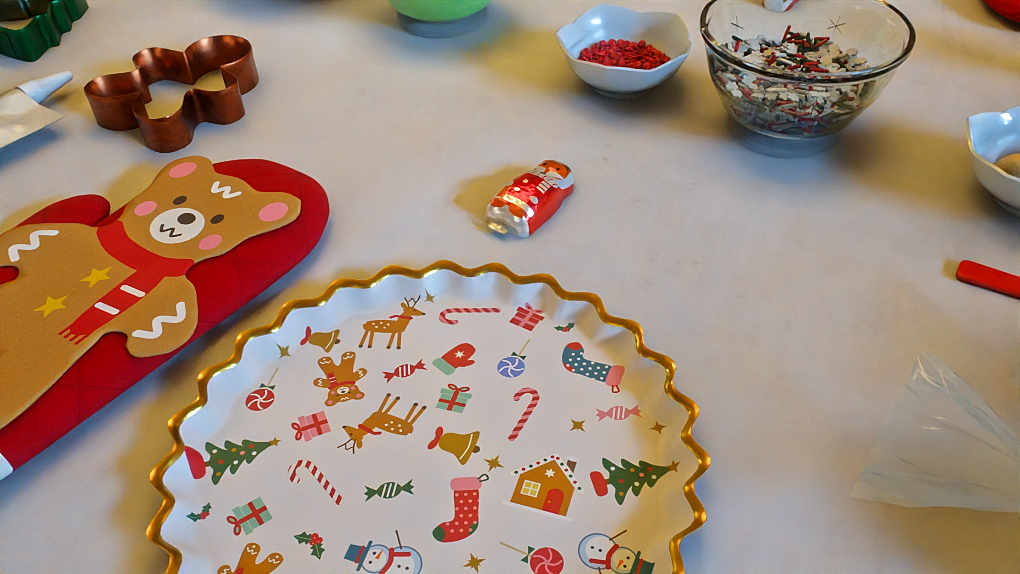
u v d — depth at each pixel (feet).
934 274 1.509
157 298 1.414
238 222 1.542
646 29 2.028
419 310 1.467
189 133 1.849
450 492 1.204
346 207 1.682
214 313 1.416
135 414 1.319
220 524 1.176
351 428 1.288
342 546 1.147
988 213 1.626
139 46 2.174
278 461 1.248
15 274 1.479
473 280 1.479
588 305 1.428
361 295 1.466
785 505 1.181
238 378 1.345
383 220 1.650
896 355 1.374
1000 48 2.073
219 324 1.456
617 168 1.757
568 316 1.436
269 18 2.274
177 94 2.002
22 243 1.521
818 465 1.227
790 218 1.629
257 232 1.522
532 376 1.355
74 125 1.913
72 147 1.851
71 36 2.217
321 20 2.261
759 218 1.631
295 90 2.006
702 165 1.758
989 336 1.400
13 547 1.161
